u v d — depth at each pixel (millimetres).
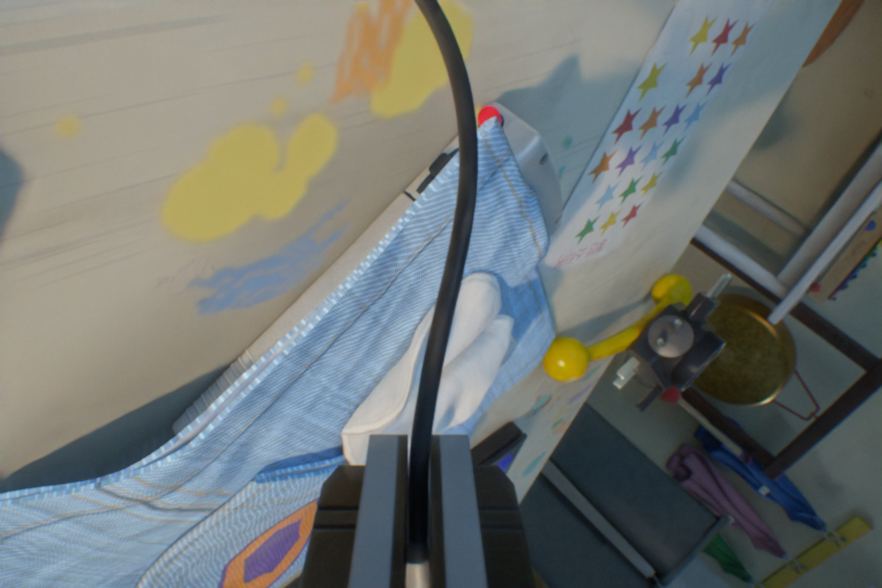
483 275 211
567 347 422
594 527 2154
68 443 175
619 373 459
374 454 105
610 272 420
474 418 402
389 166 190
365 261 159
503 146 172
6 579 187
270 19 133
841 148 1775
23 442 163
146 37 118
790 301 1602
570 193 293
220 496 192
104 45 114
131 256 148
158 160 136
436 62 174
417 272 182
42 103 113
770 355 1915
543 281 345
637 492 1987
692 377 483
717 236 1740
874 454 2020
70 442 175
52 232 131
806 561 2333
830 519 2216
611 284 440
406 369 199
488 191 181
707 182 434
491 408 441
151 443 200
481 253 203
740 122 396
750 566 2551
